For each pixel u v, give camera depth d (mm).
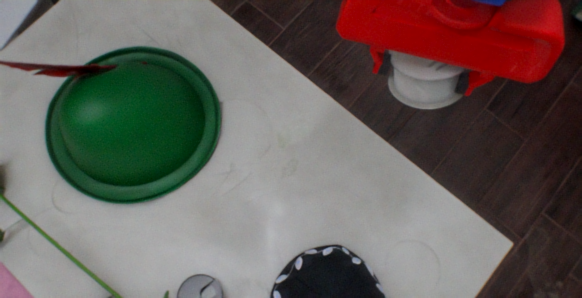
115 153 711
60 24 852
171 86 767
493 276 1669
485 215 1722
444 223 802
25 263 748
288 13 1880
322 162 816
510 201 1740
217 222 781
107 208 776
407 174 819
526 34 479
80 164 756
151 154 740
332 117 837
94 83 694
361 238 788
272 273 766
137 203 781
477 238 799
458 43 516
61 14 857
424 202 809
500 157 1780
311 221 790
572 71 1887
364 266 741
